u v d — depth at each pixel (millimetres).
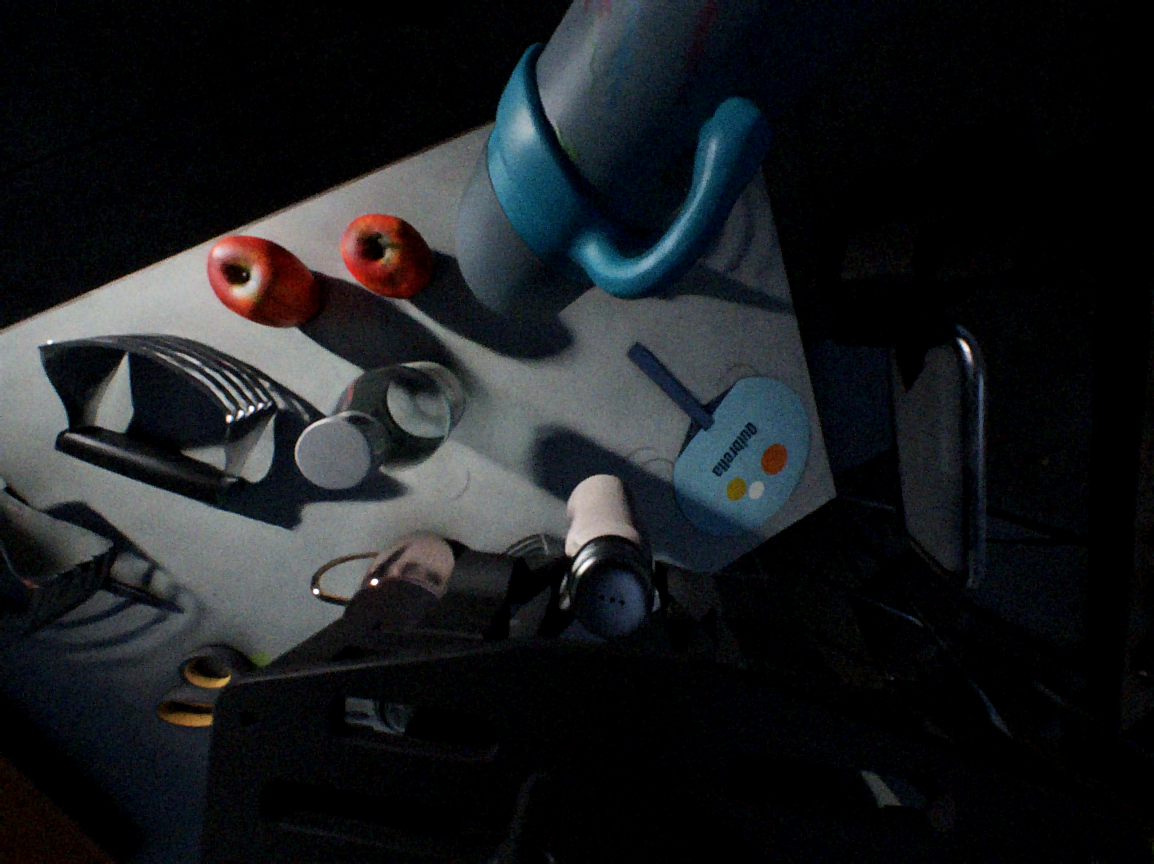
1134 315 579
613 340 370
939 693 65
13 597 296
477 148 306
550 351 357
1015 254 292
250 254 240
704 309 386
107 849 338
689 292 378
